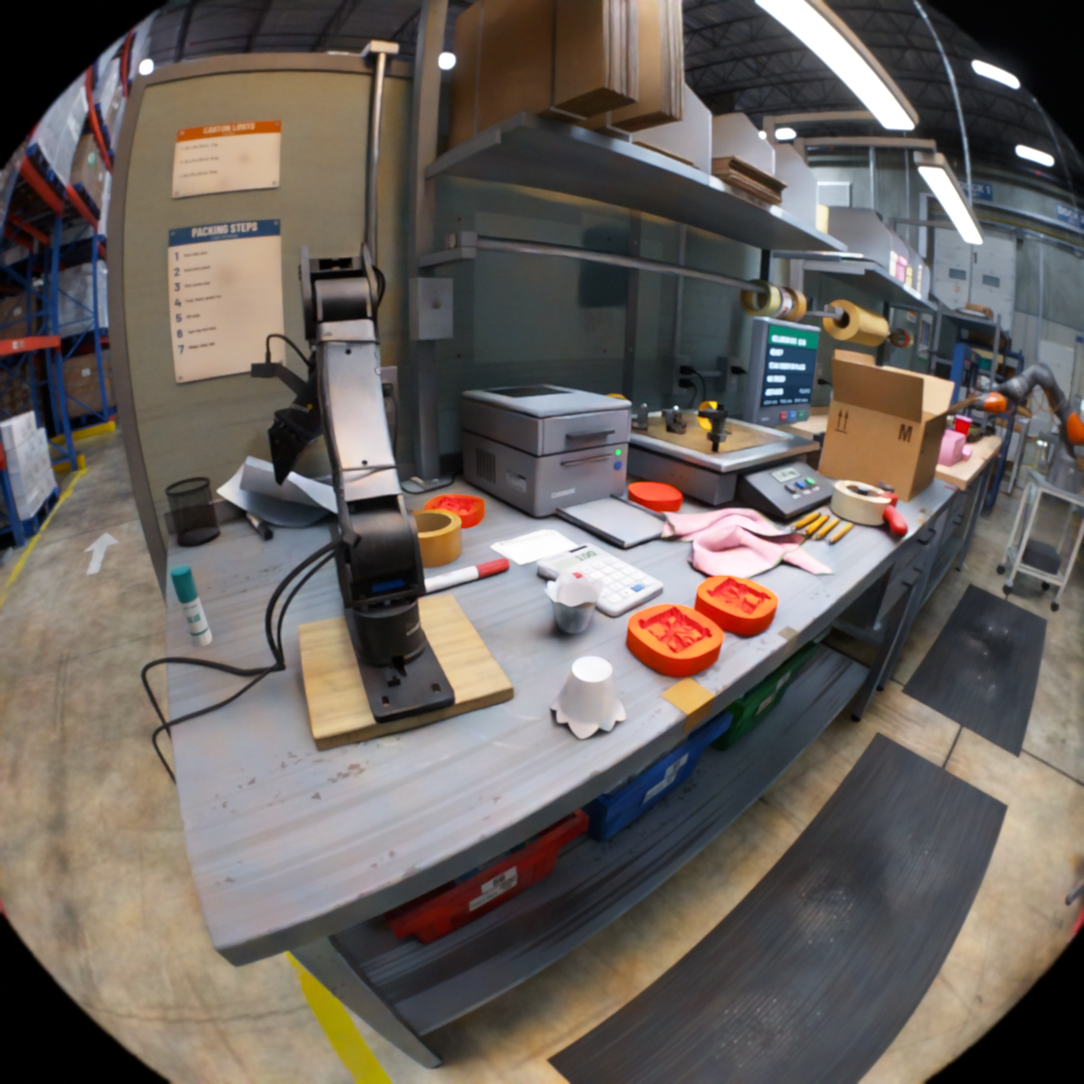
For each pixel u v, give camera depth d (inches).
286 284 31.21
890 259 58.73
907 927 33.26
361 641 18.09
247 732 15.67
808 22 21.59
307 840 12.16
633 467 42.13
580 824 33.24
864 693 60.60
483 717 17.48
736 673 19.81
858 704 61.60
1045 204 291.63
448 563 28.08
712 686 19.11
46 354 209.97
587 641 21.87
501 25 22.66
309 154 27.91
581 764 15.61
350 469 17.11
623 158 28.35
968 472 54.62
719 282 44.66
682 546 30.87
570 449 33.40
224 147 23.91
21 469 102.94
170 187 23.00
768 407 51.65
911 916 34.25
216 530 30.23
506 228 39.67
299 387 28.90
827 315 61.62
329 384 18.03
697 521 33.13
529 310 44.25
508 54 23.21
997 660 71.40
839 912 37.09
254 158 25.63
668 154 30.73
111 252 22.20
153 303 25.81
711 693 18.67
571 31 19.03
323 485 35.05
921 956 29.49
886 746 57.22
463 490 39.15
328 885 10.96
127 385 26.52
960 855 39.20
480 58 25.29
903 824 45.33
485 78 25.58
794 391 54.14
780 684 48.57
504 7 21.80
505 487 35.96
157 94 18.34
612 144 26.70
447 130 32.89
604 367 52.03
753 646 21.49
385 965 28.43
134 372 26.69
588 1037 28.65
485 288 40.86
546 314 45.47
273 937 9.43
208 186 24.62
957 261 426.10
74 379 235.33
